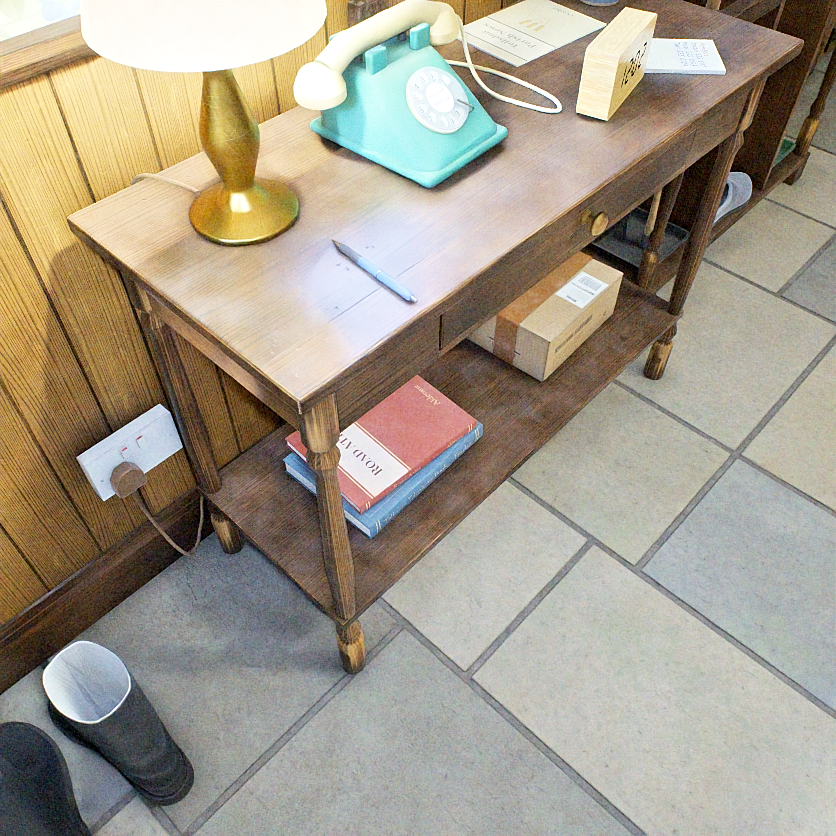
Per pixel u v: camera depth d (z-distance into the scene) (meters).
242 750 1.242
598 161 0.990
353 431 1.353
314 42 1.077
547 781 1.213
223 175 0.854
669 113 1.068
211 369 1.277
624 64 1.016
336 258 0.862
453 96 0.964
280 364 0.756
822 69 2.738
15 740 1.201
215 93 0.786
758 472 1.600
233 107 0.798
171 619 1.387
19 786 0.923
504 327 1.478
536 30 1.228
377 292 0.825
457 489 1.341
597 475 1.594
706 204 1.425
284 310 0.807
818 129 2.475
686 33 1.229
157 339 1.057
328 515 0.964
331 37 0.933
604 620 1.387
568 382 1.504
